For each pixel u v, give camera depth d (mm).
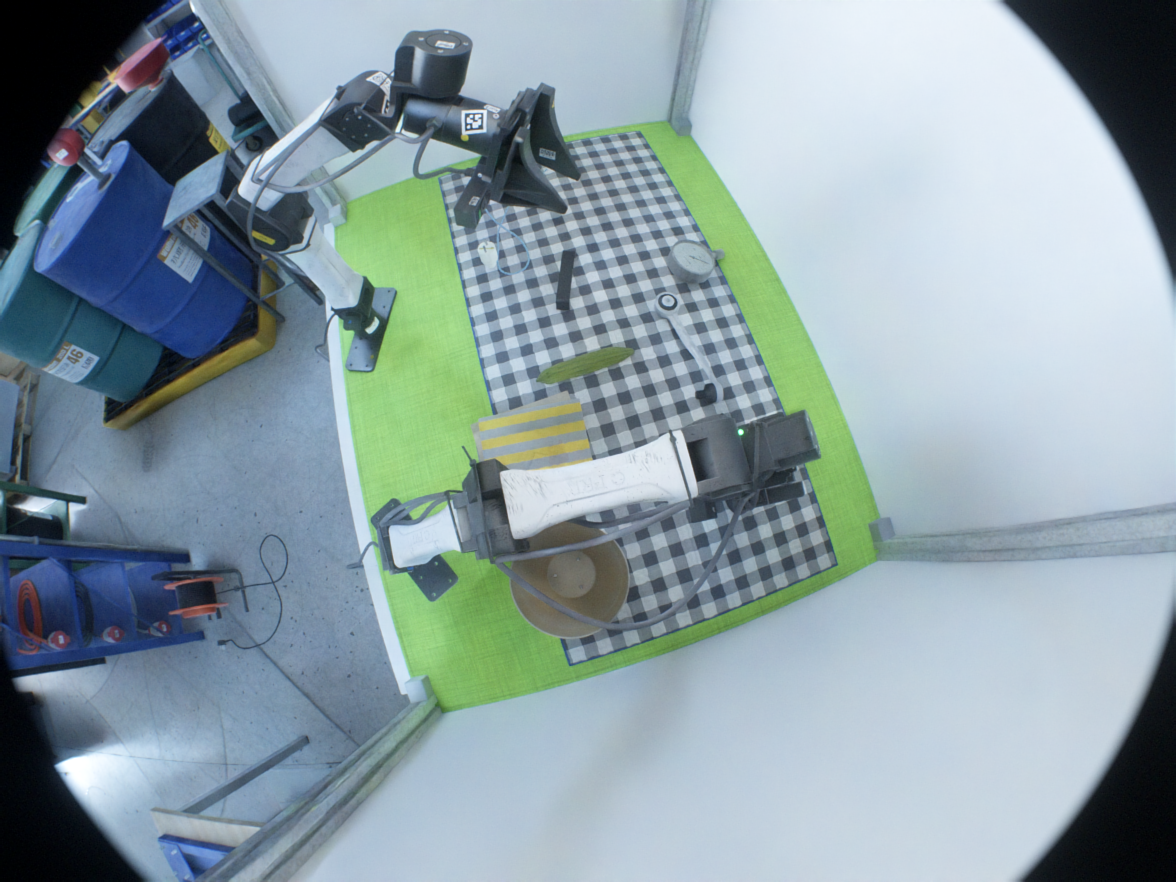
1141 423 213
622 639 721
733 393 814
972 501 509
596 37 695
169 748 1250
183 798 1188
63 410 1641
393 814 341
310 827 275
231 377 1647
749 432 439
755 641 612
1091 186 192
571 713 561
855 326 689
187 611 1183
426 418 808
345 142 354
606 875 213
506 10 583
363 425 806
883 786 199
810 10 414
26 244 720
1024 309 342
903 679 318
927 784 176
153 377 1499
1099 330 244
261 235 457
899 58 337
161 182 948
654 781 327
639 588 740
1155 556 184
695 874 191
